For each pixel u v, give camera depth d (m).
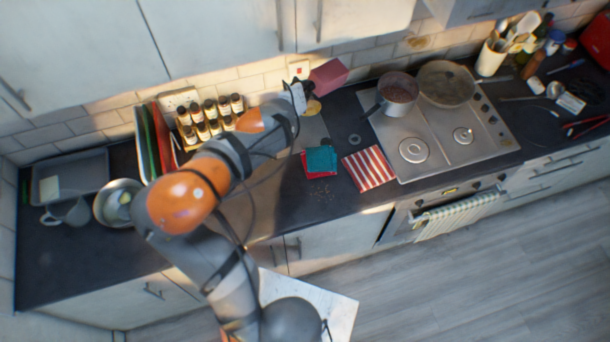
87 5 0.773
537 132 1.684
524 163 1.734
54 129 1.470
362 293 2.246
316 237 1.709
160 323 2.161
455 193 1.710
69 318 1.626
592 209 2.501
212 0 0.854
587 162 2.083
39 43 0.809
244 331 0.835
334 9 0.982
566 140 1.665
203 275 0.814
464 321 2.172
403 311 2.198
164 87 1.467
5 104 0.912
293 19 0.970
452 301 2.225
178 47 0.934
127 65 0.931
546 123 1.708
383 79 1.676
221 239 0.860
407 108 1.617
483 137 1.666
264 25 0.958
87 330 1.762
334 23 1.023
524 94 1.786
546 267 2.318
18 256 1.411
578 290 2.252
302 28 1.004
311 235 1.663
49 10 0.756
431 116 1.717
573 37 1.971
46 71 0.872
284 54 1.064
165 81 1.013
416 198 1.596
